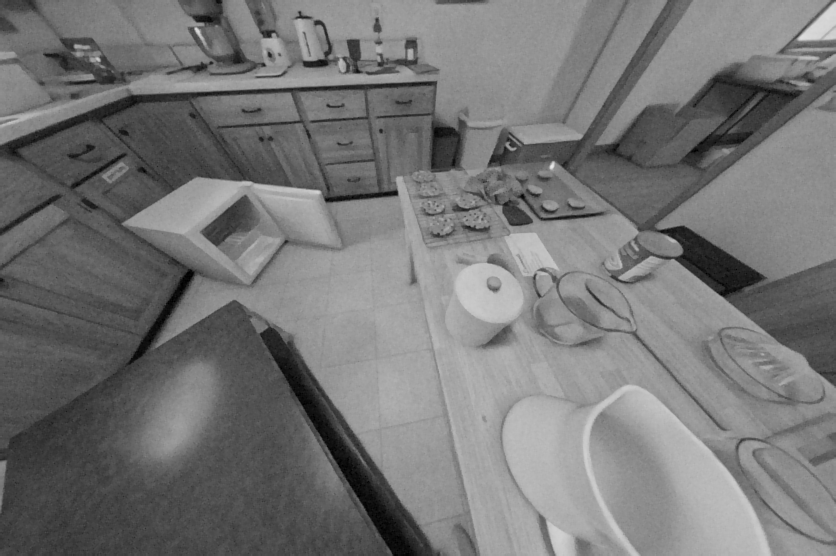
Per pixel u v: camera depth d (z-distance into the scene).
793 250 1.034
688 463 0.163
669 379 0.351
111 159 0.984
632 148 2.382
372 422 0.896
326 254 1.520
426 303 0.446
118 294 0.943
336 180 1.682
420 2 1.390
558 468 0.181
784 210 1.044
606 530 0.138
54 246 0.779
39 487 0.473
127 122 1.082
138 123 1.137
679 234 1.373
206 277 1.390
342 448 0.724
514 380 0.352
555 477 0.183
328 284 1.353
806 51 2.006
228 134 1.314
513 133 2.033
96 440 0.528
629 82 1.637
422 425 0.889
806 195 0.985
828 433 0.292
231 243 1.259
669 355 0.375
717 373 0.356
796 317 0.830
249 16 1.316
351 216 1.799
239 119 1.263
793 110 0.984
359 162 1.598
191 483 0.480
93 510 0.452
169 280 1.168
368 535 0.432
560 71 1.835
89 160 0.907
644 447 0.191
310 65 1.353
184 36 1.334
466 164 2.105
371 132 1.461
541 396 0.265
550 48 1.697
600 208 0.638
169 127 1.253
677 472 0.169
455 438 0.304
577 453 0.159
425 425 0.889
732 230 1.212
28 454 0.509
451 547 0.683
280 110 1.263
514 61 1.724
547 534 0.247
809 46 2.046
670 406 0.327
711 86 2.101
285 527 0.439
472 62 1.684
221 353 0.667
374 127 1.440
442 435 0.867
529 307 0.439
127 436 0.534
